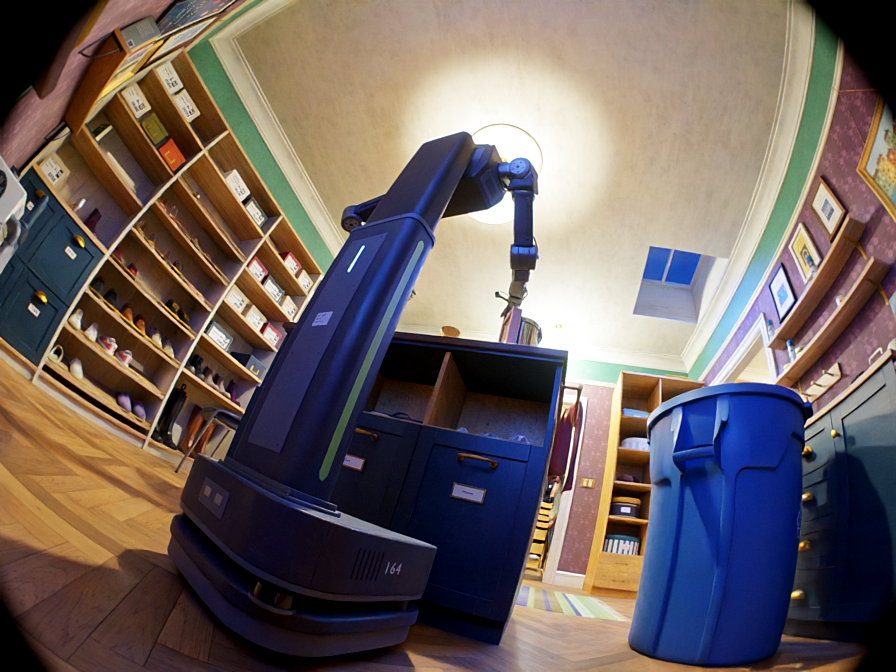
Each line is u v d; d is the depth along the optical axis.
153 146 1.364
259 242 2.435
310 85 2.112
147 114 1.382
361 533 0.445
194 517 0.447
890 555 0.281
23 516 0.199
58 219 0.907
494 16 1.445
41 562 0.166
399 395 1.537
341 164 2.836
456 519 0.915
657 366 3.958
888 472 0.405
